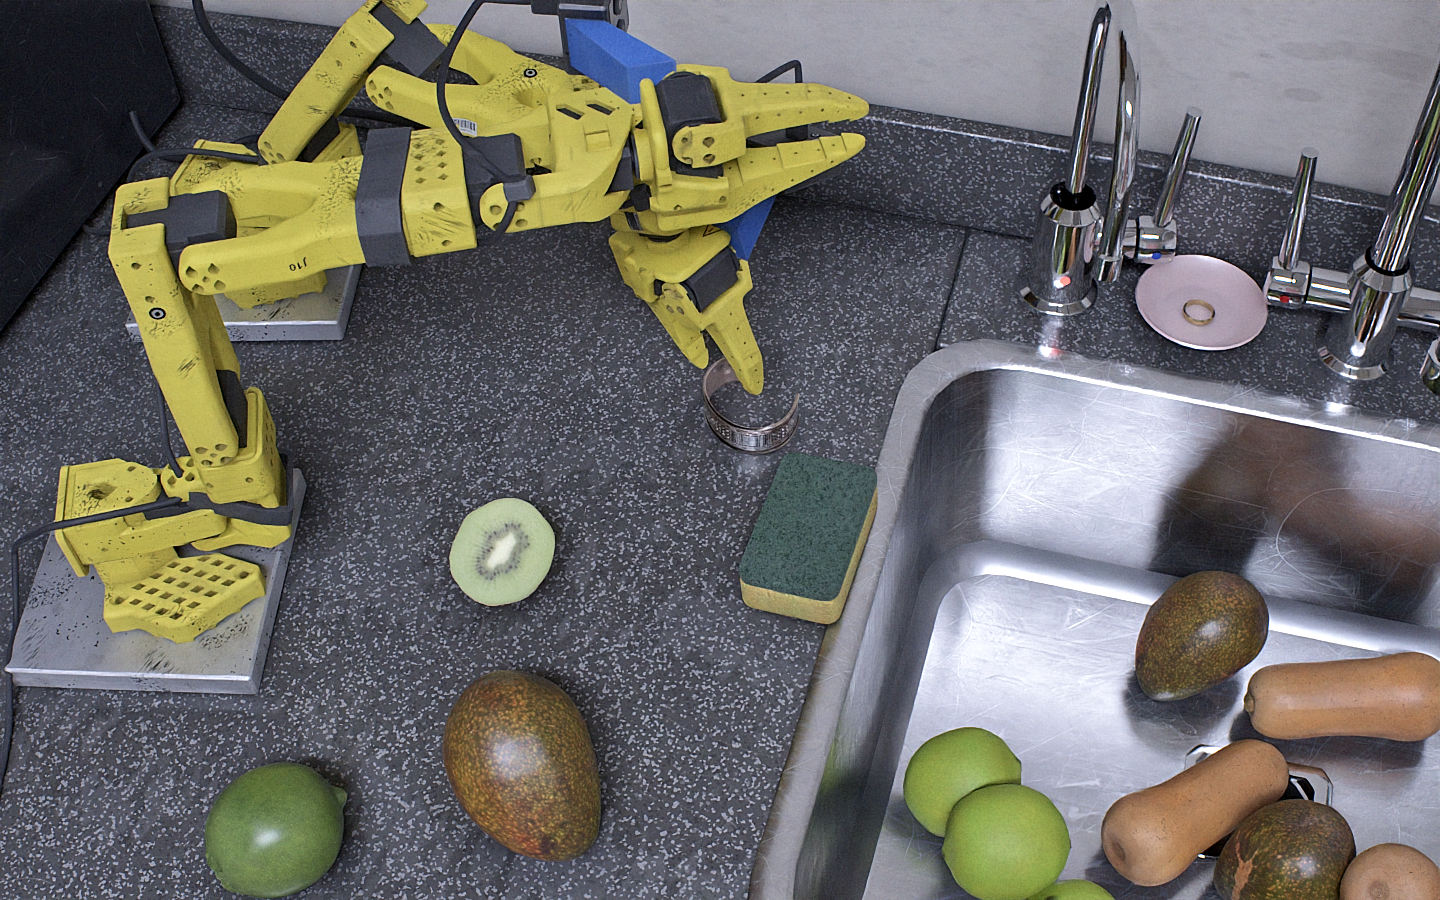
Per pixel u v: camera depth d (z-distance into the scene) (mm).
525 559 841
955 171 1007
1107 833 920
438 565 877
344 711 817
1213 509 1002
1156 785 935
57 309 1021
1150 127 957
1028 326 982
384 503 906
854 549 843
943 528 1061
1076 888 870
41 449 941
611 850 763
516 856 761
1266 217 961
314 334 987
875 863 950
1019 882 863
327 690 826
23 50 950
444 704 819
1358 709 961
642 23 1010
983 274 1013
